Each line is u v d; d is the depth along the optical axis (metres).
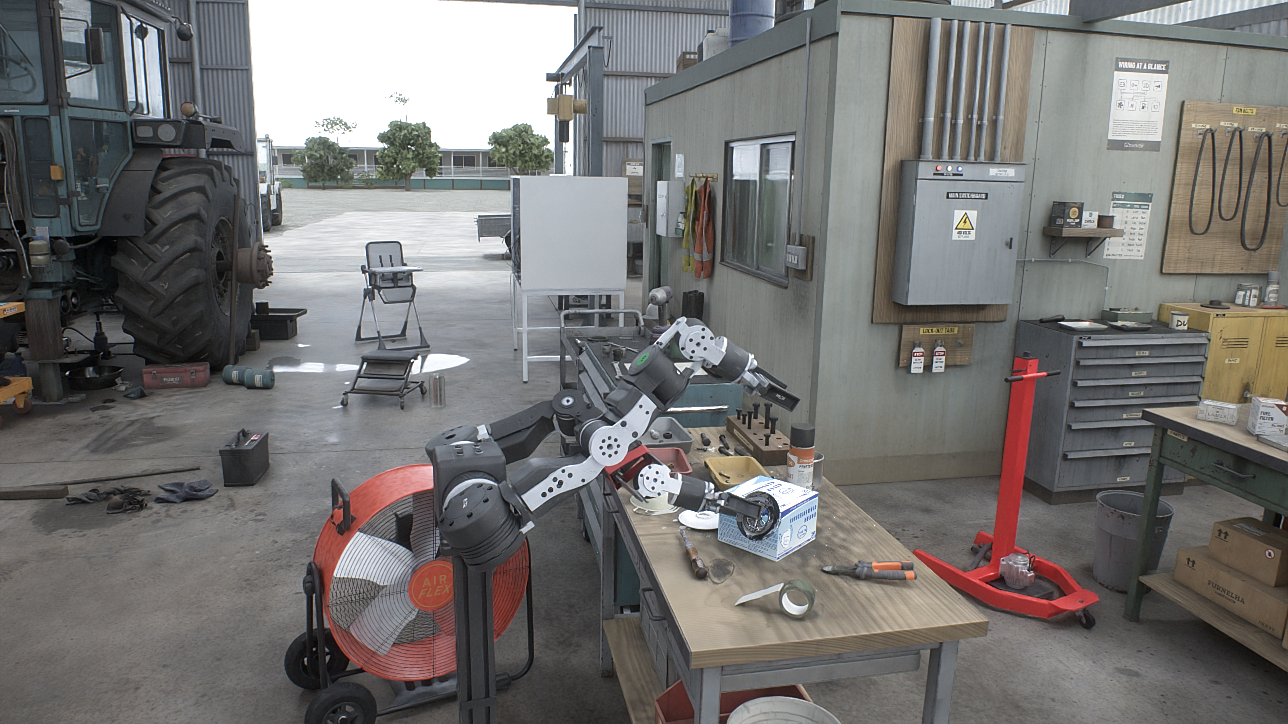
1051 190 4.508
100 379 6.320
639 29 14.018
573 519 4.122
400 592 2.503
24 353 7.522
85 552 3.623
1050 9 7.860
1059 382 4.294
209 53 12.968
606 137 14.188
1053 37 4.325
